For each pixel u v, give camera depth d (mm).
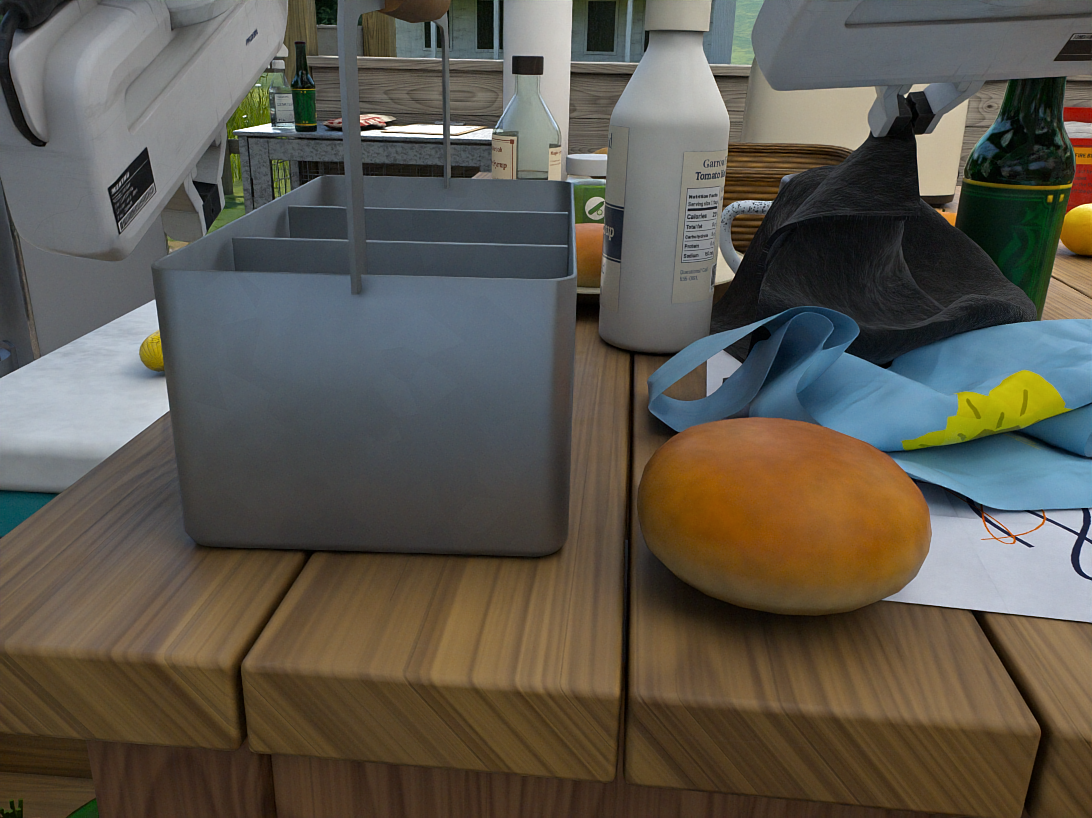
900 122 530
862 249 556
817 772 294
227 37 407
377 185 570
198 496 358
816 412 458
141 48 334
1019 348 495
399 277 326
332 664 303
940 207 1222
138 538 377
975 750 286
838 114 1175
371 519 359
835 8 441
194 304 331
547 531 360
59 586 343
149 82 349
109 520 390
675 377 479
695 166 569
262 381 341
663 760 299
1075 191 2787
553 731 299
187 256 365
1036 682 302
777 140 1197
